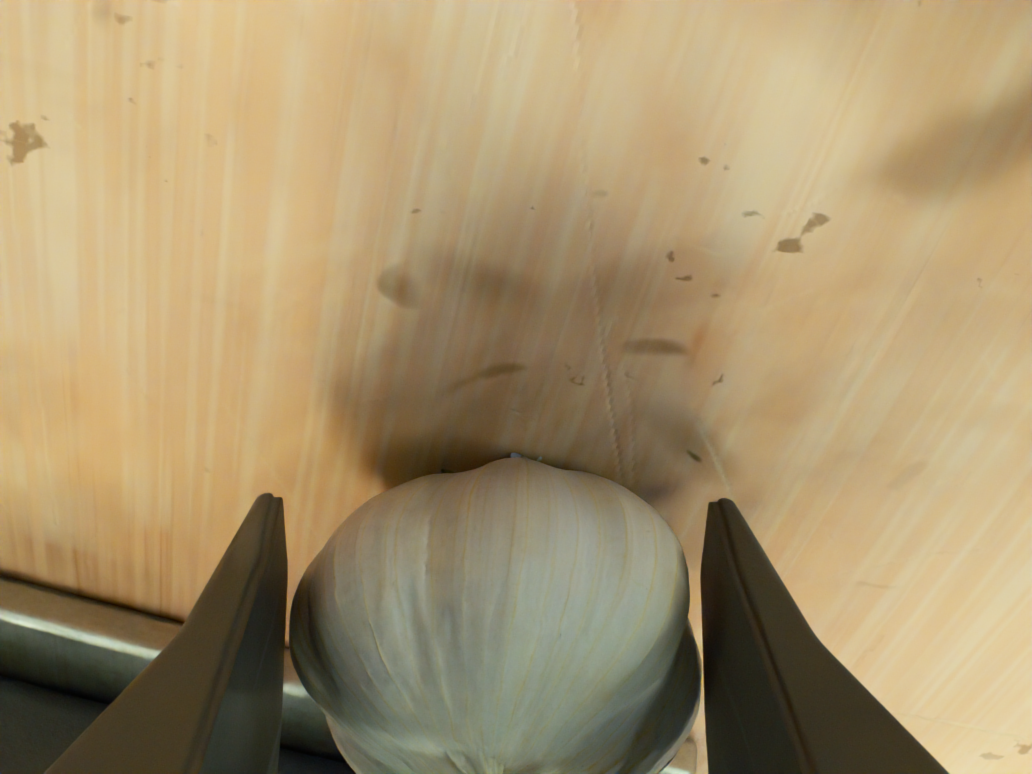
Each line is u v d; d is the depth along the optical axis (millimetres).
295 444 175
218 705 127
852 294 144
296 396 168
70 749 120
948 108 126
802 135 131
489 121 135
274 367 165
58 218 152
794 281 144
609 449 168
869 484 166
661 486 172
